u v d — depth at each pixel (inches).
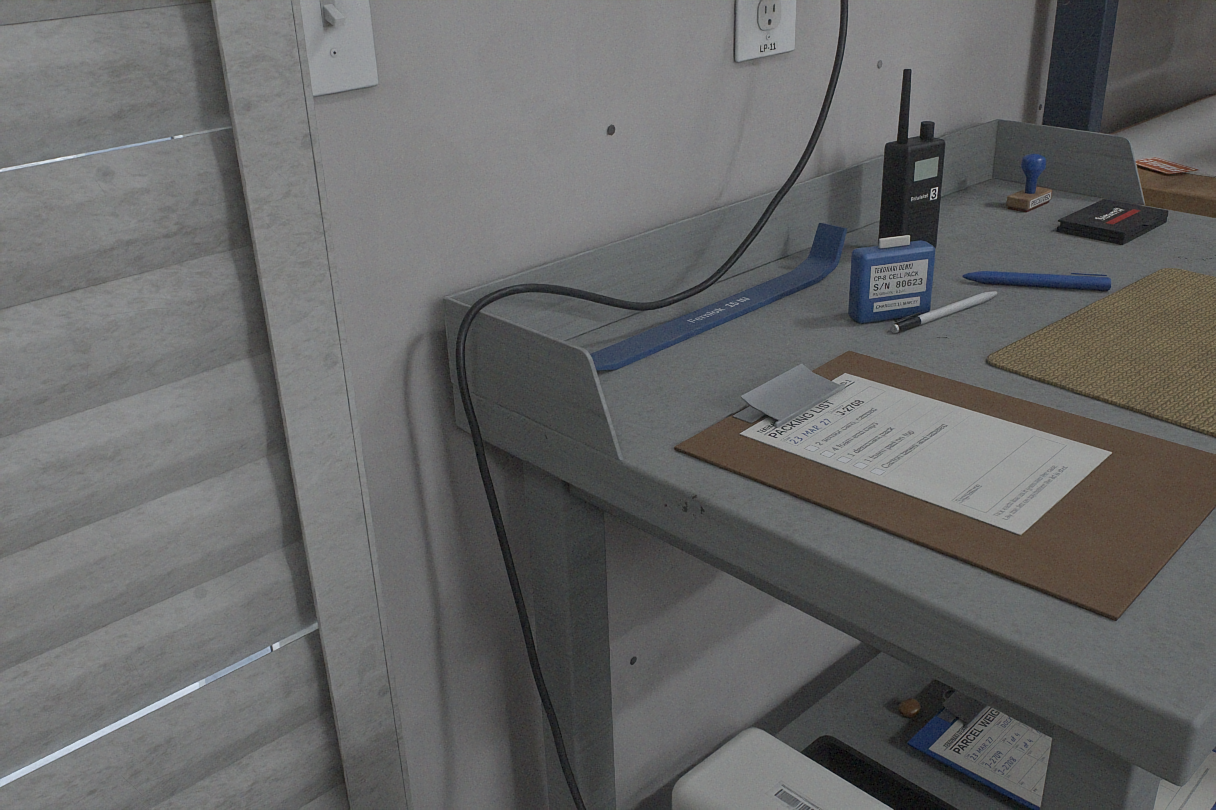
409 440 38.04
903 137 45.40
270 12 27.01
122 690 30.78
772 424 33.61
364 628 34.57
